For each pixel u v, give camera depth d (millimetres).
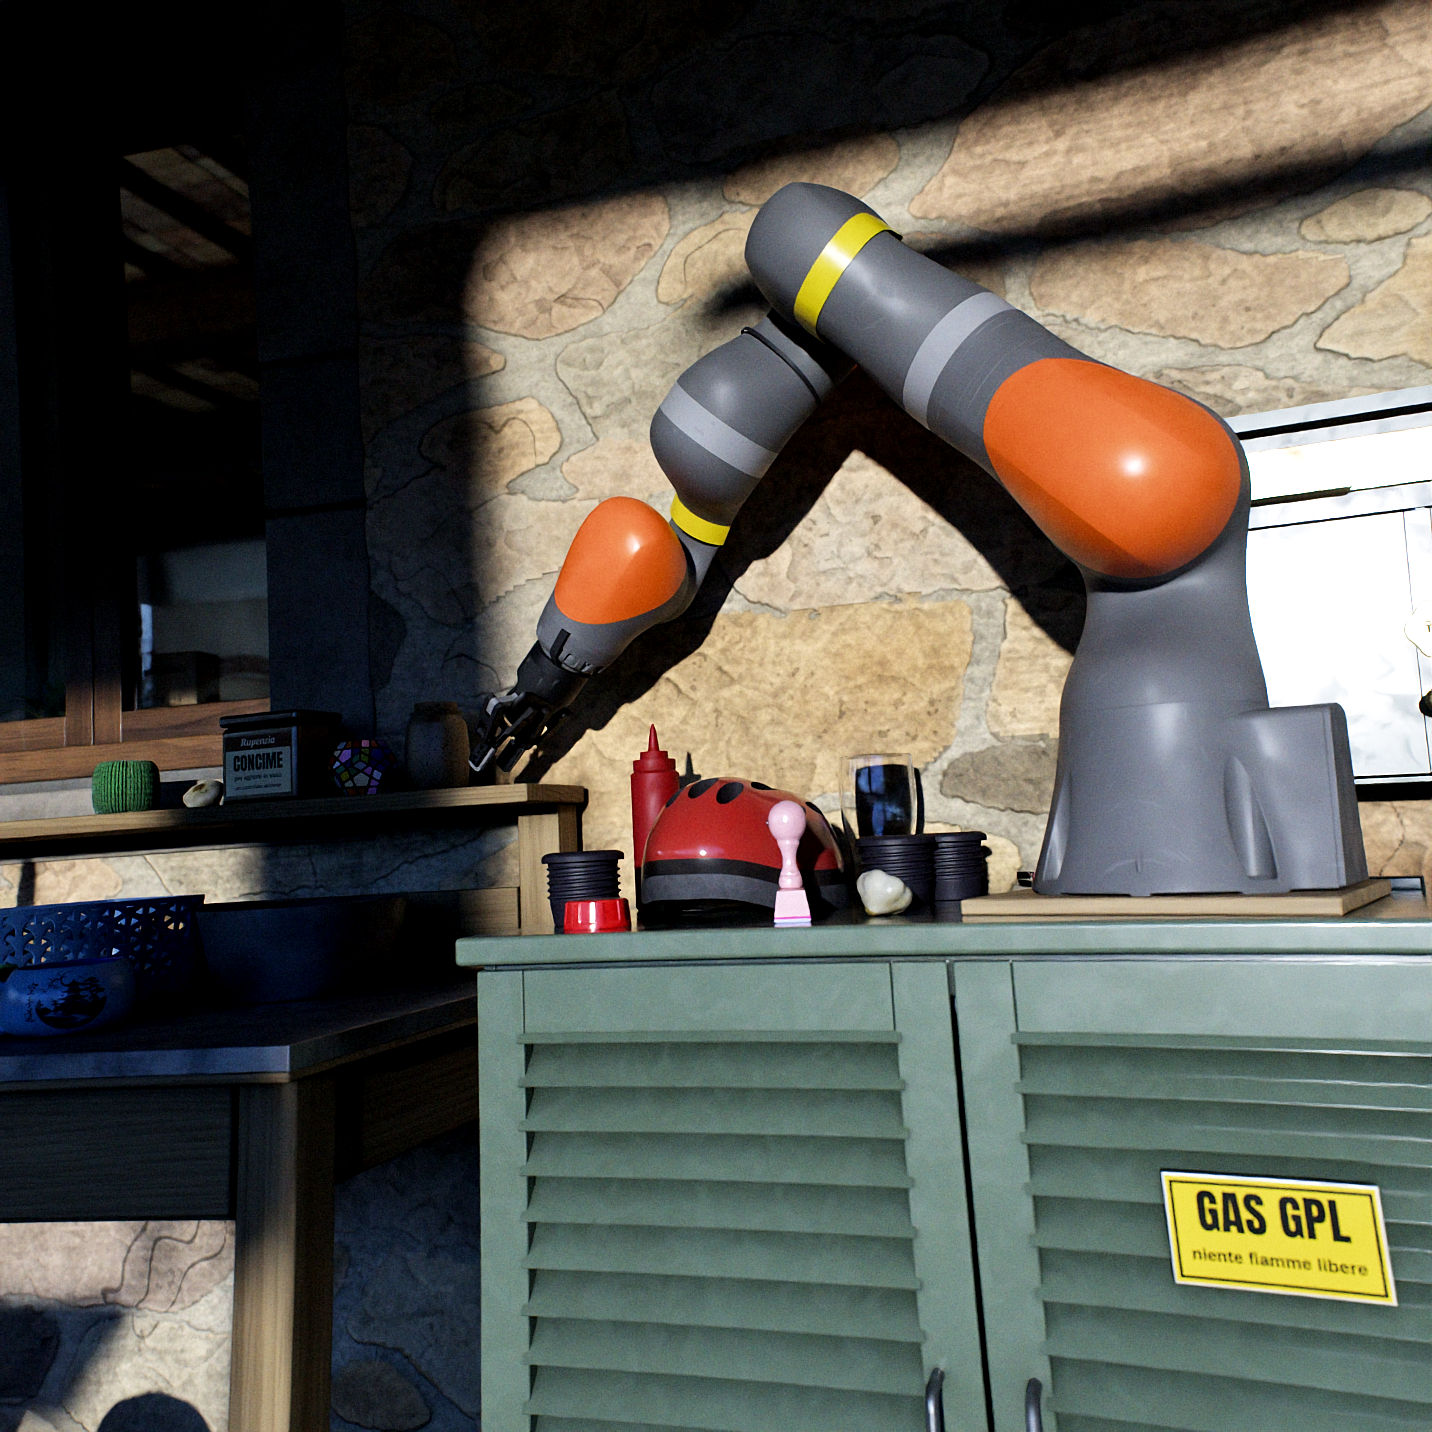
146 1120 1157
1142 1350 989
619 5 1760
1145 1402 988
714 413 1389
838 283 1283
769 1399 1077
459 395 1798
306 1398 1114
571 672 1529
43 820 1723
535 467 1750
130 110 2499
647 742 1665
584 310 1743
